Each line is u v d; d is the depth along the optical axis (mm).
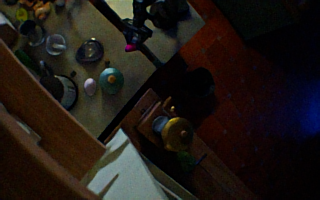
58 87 611
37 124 386
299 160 2683
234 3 1770
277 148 2444
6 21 629
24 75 374
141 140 927
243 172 2246
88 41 829
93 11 842
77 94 816
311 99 2742
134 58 907
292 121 2546
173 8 967
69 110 810
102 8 1703
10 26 628
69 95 701
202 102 2025
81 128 417
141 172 352
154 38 1111
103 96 872
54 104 397
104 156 717
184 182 1001
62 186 159
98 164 699
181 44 1160
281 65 2425
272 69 2357
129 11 1063
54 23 791
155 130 763
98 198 184
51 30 789
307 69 2684
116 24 1748
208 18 2032
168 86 1912
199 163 1023
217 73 2073
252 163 2288
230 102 2135
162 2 1034
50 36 741
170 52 1141
